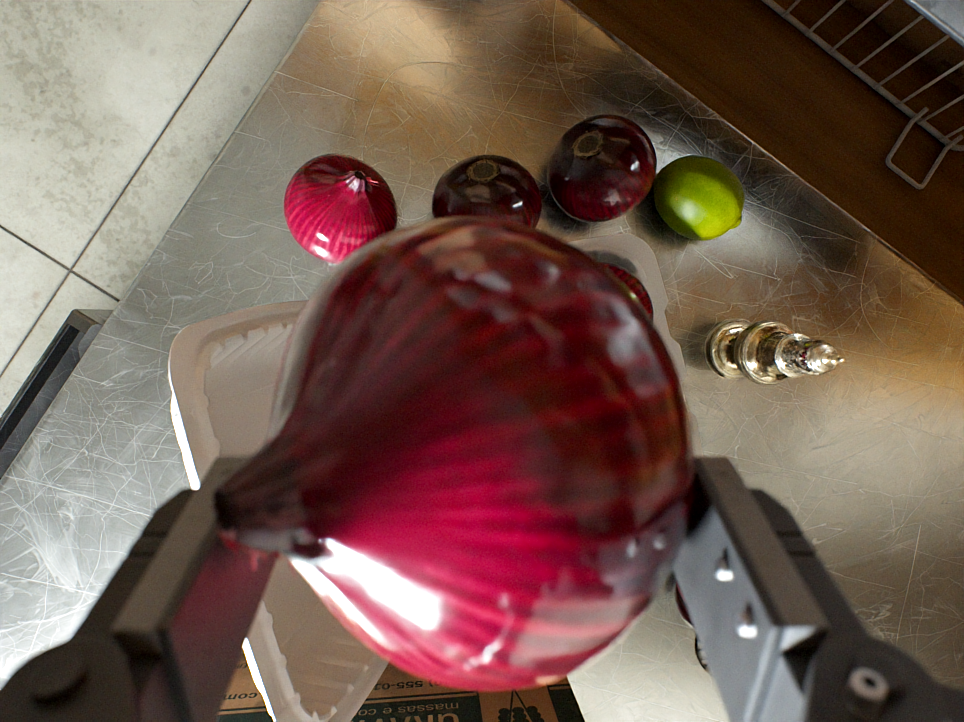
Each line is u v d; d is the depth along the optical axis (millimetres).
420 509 81
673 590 500
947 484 554
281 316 358
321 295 102
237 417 344
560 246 97
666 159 511
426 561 82
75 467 483
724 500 96
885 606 556
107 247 1134
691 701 544
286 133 482
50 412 479
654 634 537
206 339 291
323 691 326
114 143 1124
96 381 481
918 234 759
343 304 94
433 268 88
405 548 83
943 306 542
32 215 1119
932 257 762
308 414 90
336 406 87
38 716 64
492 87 494
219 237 482
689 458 93
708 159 468
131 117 1124
